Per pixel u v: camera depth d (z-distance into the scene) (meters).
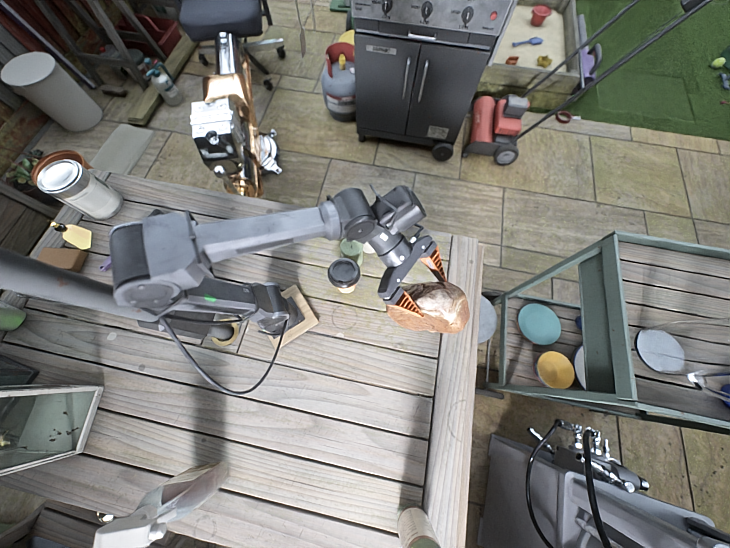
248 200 0.831
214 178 1.766
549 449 1.109
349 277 0.629
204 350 0.679
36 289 0.286
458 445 0.611
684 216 1.679
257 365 0.668
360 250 0.674
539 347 1.173
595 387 0.700
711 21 2.348
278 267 0.757
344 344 0.686
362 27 1.234
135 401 0.639
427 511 0.570
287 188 1.740
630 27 2.322
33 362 0.668
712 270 0.693
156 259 0.285
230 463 0.598
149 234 0.294
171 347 0.682
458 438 0.615
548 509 0.832
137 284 0.277
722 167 1.808
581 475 0.802
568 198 1.727
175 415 0.630
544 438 0.925
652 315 0.653
